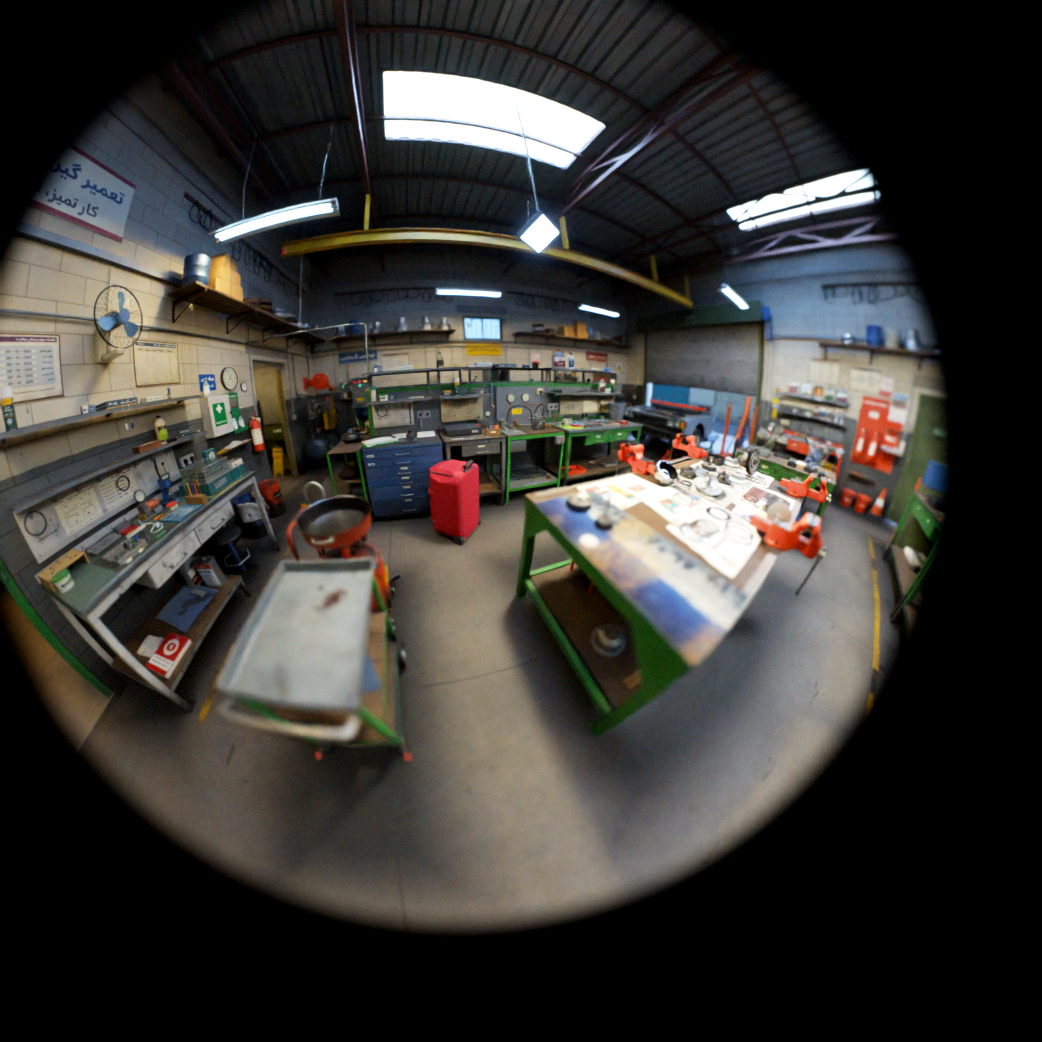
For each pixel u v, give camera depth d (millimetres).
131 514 733
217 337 1718
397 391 2836
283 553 1895
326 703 361
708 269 2678
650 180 1574
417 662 1044
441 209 2971
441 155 1768
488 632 1242
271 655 454
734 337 2866
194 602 898
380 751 532
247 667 386
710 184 1110
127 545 496
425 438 2637
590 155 1508
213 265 1262
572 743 520
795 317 1474
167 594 846
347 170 1800
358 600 743
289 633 551
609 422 3171
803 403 1677
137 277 611
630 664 710
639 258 3264
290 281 3248
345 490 3357
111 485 596
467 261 4753
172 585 939
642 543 790
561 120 1089
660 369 5085
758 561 465
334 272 4228
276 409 4731
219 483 1314
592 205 2491
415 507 2581
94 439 493
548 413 3329
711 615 386
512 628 1254
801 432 1764
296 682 397
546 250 2692
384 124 1183
